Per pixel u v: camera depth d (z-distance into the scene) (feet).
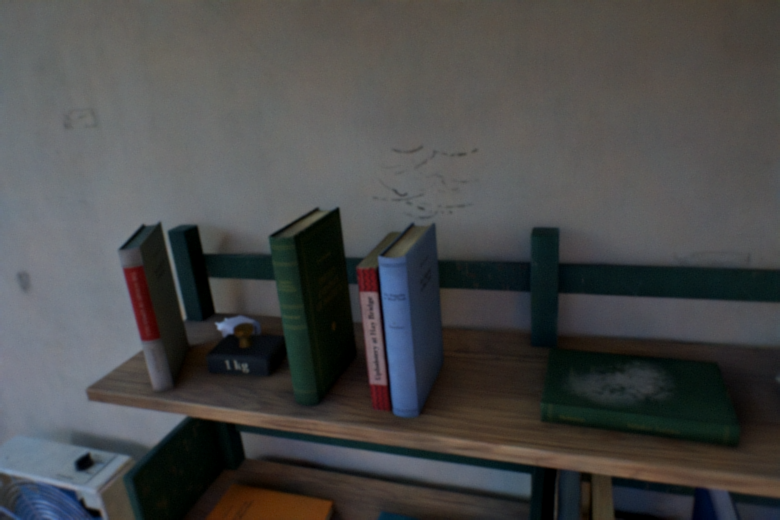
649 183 2.311
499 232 2.583
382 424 2.025
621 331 2.560
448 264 2.552
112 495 3.404
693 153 2.222
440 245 2.696
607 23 2.163
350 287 2.935
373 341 2.011
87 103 3.068
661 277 2.276
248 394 2.293
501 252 2.612
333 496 3.085
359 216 2.779
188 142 2.947
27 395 4.148
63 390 3.989
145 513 2.734
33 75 3.121
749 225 2.245
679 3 2.067
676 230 2.339
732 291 2.208
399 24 2.409
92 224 3.358
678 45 2.113
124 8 2.798
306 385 2.144
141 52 2.853
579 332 2.625
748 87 2.087
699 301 2.406
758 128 2.122
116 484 3.433
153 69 2.864
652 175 2.297
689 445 1.777
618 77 2.214
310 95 2.645
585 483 2.891
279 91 2.688
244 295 3.174
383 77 2.508
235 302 3.212
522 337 2.557
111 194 3.232
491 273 2.502
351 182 2.731
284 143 2.773
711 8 2.040
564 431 1.900
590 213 2.426
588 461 1.775
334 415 2.103
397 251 1.930
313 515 2.869
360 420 2.060
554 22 2.220
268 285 3.097
